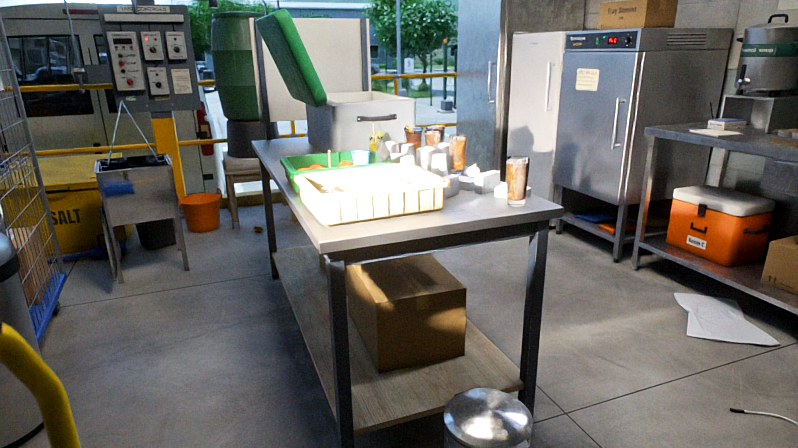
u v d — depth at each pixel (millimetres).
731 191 2965
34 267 2508
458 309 1966
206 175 5317
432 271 2094
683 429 1897
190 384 2197
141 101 4068
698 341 2457
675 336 2502
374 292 1921
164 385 2193
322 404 2059
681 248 3030
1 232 2021
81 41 4602
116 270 3142
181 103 4175
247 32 3804
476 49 4370
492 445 1339
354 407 1758
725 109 2885
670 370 2241
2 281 1746
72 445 557
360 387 1862
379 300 1859
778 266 2517
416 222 1518
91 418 2003
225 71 3874
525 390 1872
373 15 35523
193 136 5172
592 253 3521
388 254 1505
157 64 4032
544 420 1952
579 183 3490
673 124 3154
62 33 4536
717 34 3066
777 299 2426
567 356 2353
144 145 4342
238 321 2704
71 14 4522
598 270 3252
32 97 4792
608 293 2947
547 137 3766
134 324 2691
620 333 2535
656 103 3055
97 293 3047
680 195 2986
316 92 2225
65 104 4917
